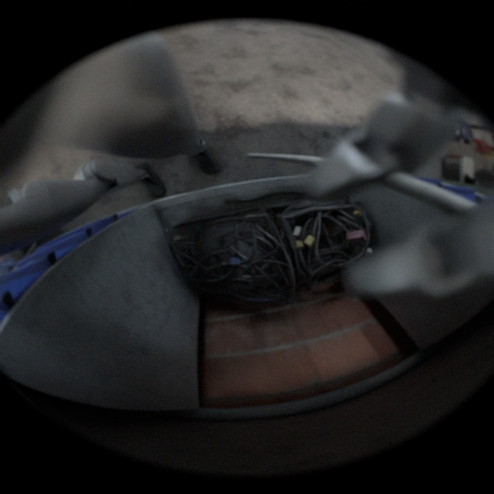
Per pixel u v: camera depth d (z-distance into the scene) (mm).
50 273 140
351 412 129
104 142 65
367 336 542
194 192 563
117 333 231
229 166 604
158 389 221
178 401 239
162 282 501
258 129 513
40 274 147
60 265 164
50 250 266
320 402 266
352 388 283
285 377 460
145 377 218
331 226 725
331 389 360
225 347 640
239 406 349
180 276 664
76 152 403
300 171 645
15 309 62
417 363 261
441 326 244
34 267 161
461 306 190
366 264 54
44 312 106
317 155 601
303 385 412
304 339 619
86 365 120
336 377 406
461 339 171
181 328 497
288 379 448
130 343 248
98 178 246
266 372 496
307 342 602
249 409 281
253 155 500
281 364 522
